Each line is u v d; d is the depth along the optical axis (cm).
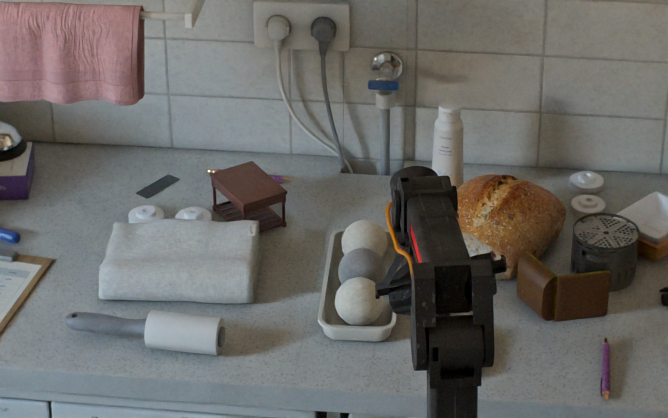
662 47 265.2
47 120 284.8
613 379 229.9
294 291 248.5
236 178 263.4
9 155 272.7
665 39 264.5
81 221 265.3
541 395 227.0
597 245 252.1
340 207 268.4
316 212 267.2
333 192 272.4
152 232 253.2
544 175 276.7
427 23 267.9
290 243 259.5
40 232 262.6
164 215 266.7
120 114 282.6
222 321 235.0
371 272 242.7
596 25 264.7
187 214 263.2
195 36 273.7
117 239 252.4
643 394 226.9
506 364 233.0
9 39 237.3
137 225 255.3
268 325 241.2
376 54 271.6
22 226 264.1
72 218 266.0
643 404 225.1
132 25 234.0
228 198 261.5
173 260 246.9
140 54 239.5
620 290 248.2
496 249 246.9
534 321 241.6
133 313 243.8
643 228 258.4
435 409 187.7
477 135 277.0
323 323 236.3
